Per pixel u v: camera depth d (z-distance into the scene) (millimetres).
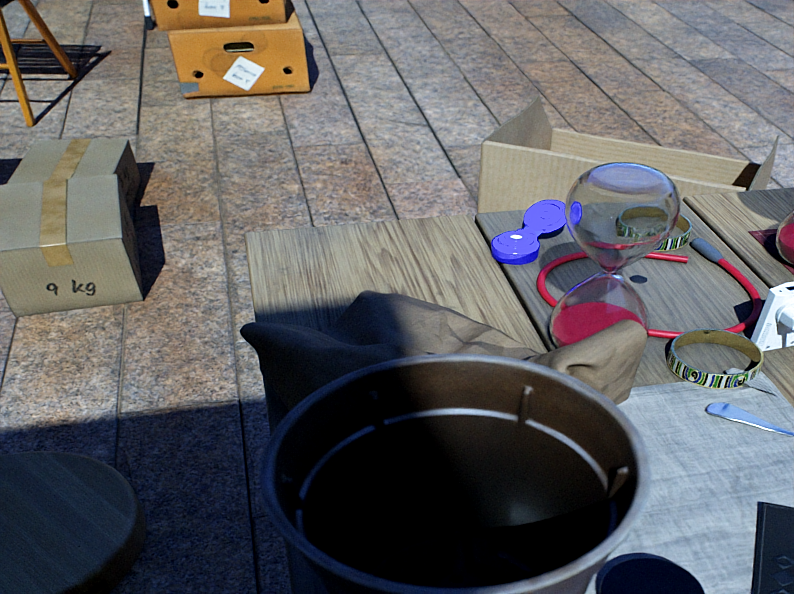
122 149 2246
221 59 2797
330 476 430
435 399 447
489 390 442
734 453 593
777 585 500
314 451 415
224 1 2708
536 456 457
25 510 1350
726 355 683
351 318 676
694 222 857
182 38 2721
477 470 482
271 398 625
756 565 512
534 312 724
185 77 2817
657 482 568
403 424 449
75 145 2253
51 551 1288
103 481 1404
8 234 1797
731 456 590
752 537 533
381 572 502
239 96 2914
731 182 2369
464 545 513
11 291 1822
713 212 875
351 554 475
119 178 2188
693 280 771
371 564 501
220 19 2747
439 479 487
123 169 2230
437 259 786
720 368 670
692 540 530
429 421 453
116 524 1333
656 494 560
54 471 1418
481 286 752
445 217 849
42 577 1250
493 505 501
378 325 659
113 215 1874
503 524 510
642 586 483
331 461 427
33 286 1828
